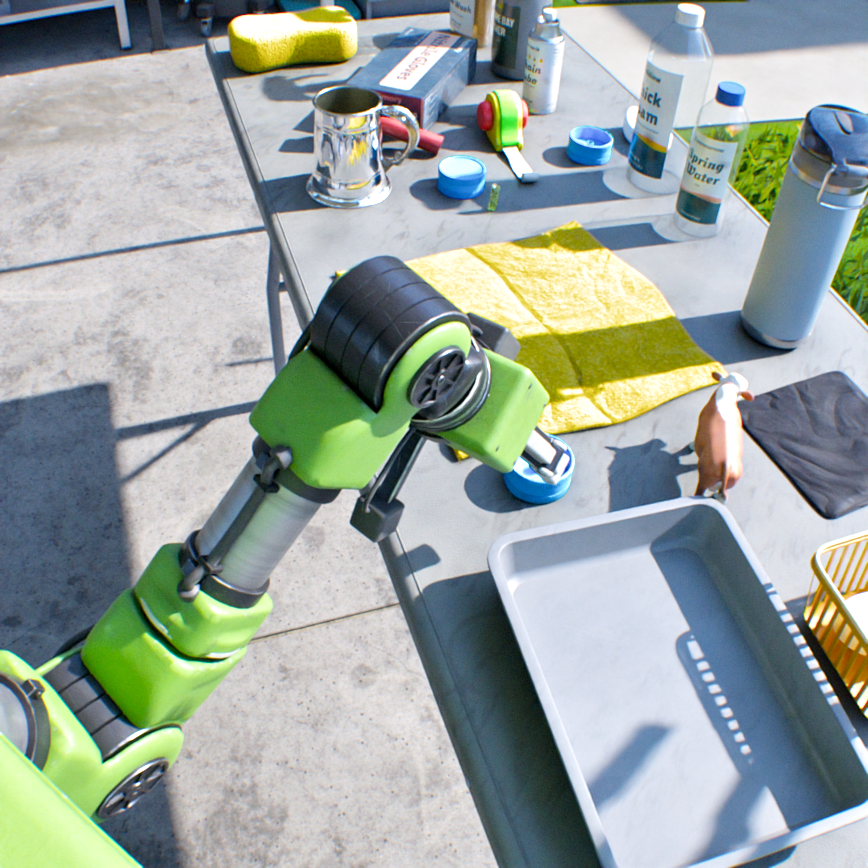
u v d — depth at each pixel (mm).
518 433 567
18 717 425
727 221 1122
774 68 3228
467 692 674
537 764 637
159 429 1864
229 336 2066
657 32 3387
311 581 1628
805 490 816
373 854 1302
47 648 1508
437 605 725
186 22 3320
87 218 2383
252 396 1938
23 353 2010
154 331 2072
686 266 1050
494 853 614
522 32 1306
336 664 1517
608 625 714
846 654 699
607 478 822
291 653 1527
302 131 1233
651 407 879
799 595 741
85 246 2294
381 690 1488
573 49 1464
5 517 1694
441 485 810
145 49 3144
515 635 658
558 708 664
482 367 512
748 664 692
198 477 1781
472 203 1120
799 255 860
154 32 3068
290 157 1184
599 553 754
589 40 3286
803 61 3302
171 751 541
